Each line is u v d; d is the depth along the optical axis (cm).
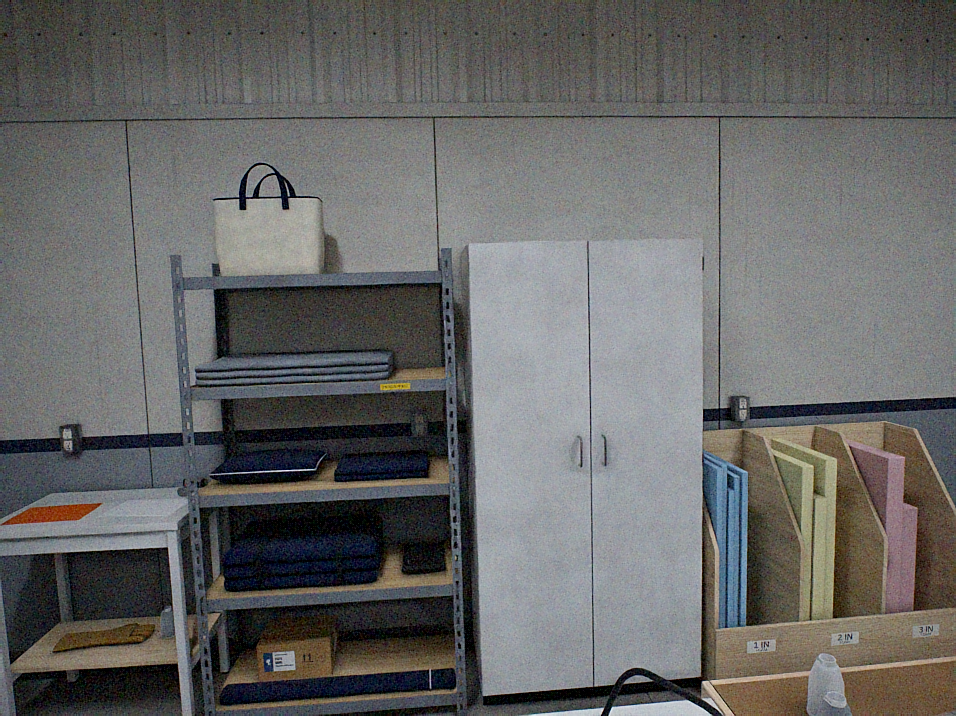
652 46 264.4
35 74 244.0
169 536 217.4
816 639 238.3
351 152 256.2
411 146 258.1
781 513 249.0
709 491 241.3
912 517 242.9
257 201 225.0
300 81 253.2
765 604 263.4
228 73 250.5
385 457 248.2
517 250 219.6
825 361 282.0
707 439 277.2
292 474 229.3
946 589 251.3
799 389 282.0
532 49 257.7
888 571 242.7
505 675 232.6
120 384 255.9
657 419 229.4
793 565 241.6
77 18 243.7
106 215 249.9
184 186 251.6
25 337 251.1
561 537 230.0
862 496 250.9
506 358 222.6
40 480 256.3
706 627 242.9
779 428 279.8
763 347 278.8
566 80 262.4
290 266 227.9
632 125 265.3
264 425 262.5
